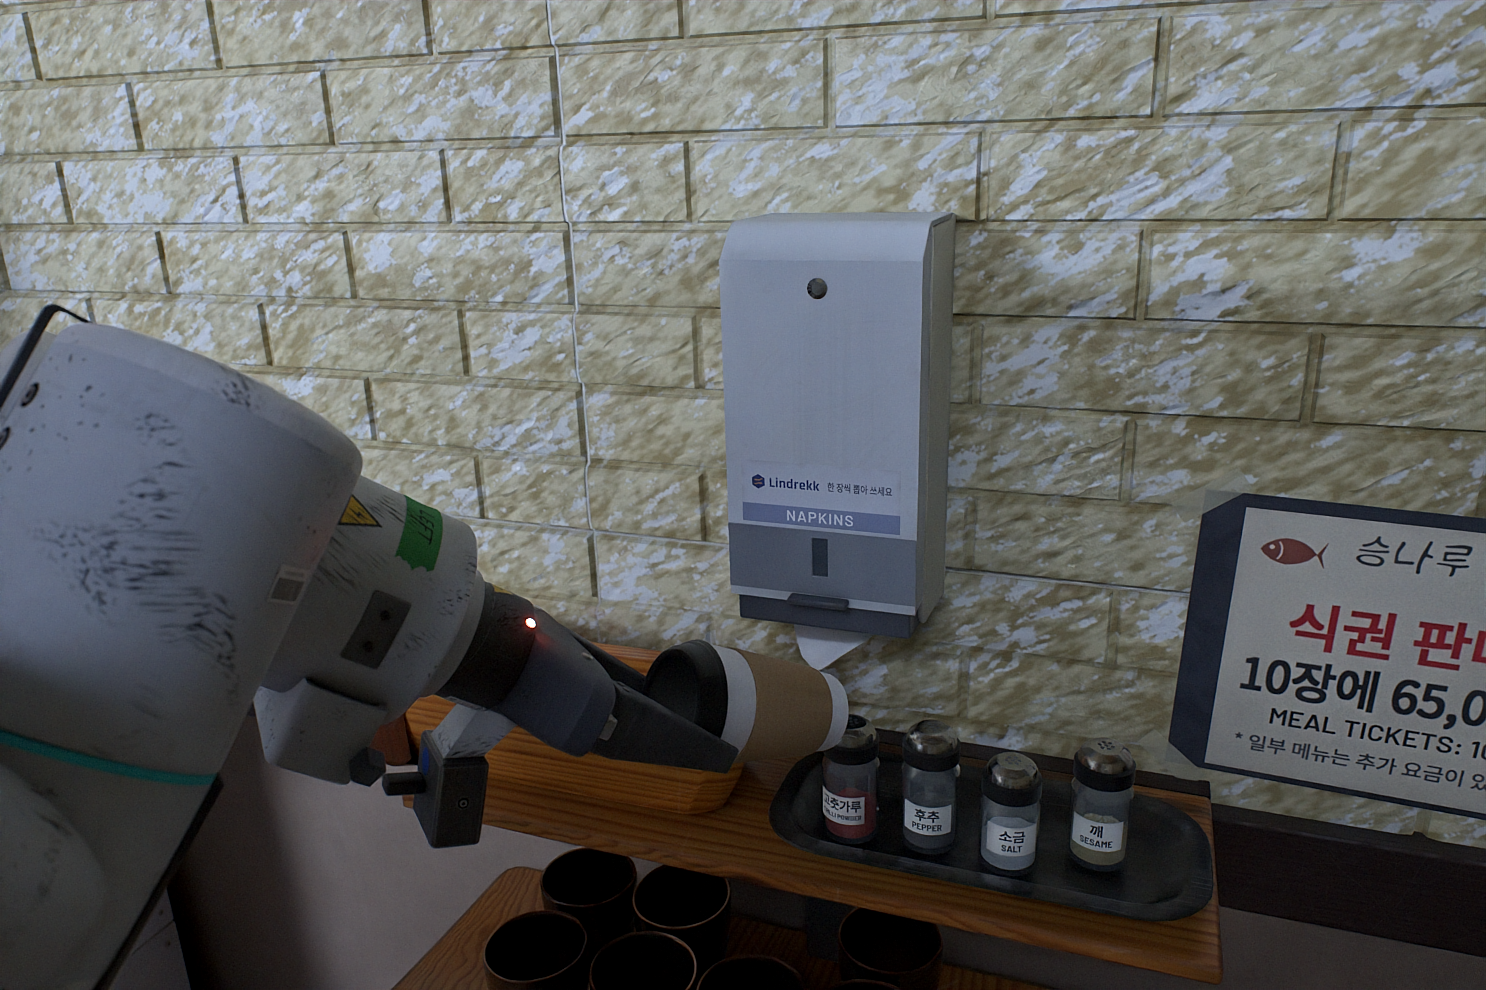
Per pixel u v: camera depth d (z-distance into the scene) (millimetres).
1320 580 753
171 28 952
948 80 741
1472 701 742
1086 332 762
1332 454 729
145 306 1064
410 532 447
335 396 1013
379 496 451
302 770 428
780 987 808
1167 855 730
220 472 312
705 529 926
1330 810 803
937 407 757
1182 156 705
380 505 446
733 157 810
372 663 432
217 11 930
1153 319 747
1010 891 681
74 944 290
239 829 1260
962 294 782
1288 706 787
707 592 936
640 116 826
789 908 1010
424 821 503
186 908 1345
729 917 877
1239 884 825
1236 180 699
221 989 1372
